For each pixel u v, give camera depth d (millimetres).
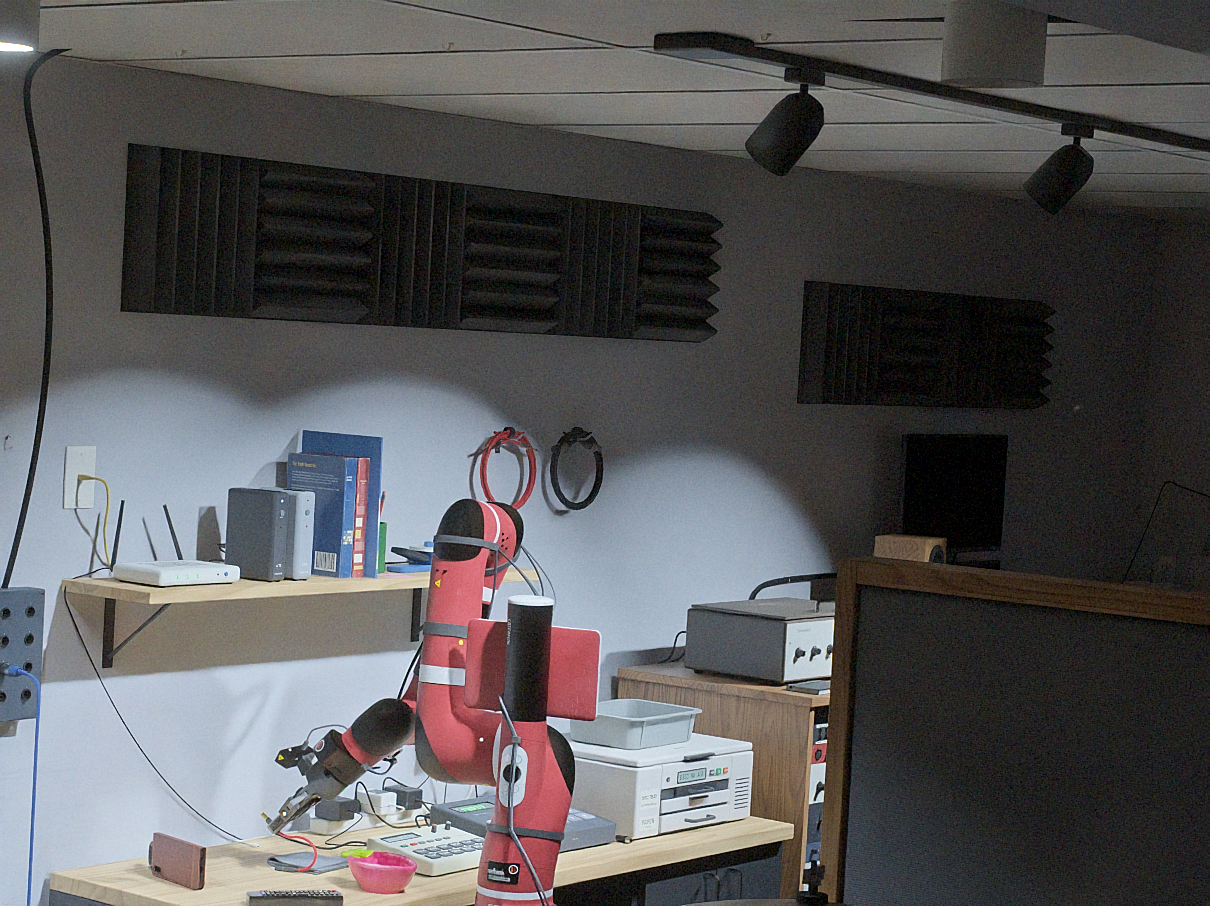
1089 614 3415
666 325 6236
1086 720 3414
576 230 5954
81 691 4968
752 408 6623
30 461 4730
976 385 7404
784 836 5803
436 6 3739
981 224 7437
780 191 6650
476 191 5684
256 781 5347
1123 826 3384
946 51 3377
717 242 6377
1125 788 3382
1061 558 7948
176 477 5116
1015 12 3330
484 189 5722
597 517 6161
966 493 7275
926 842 3556
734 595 6620
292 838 5028
